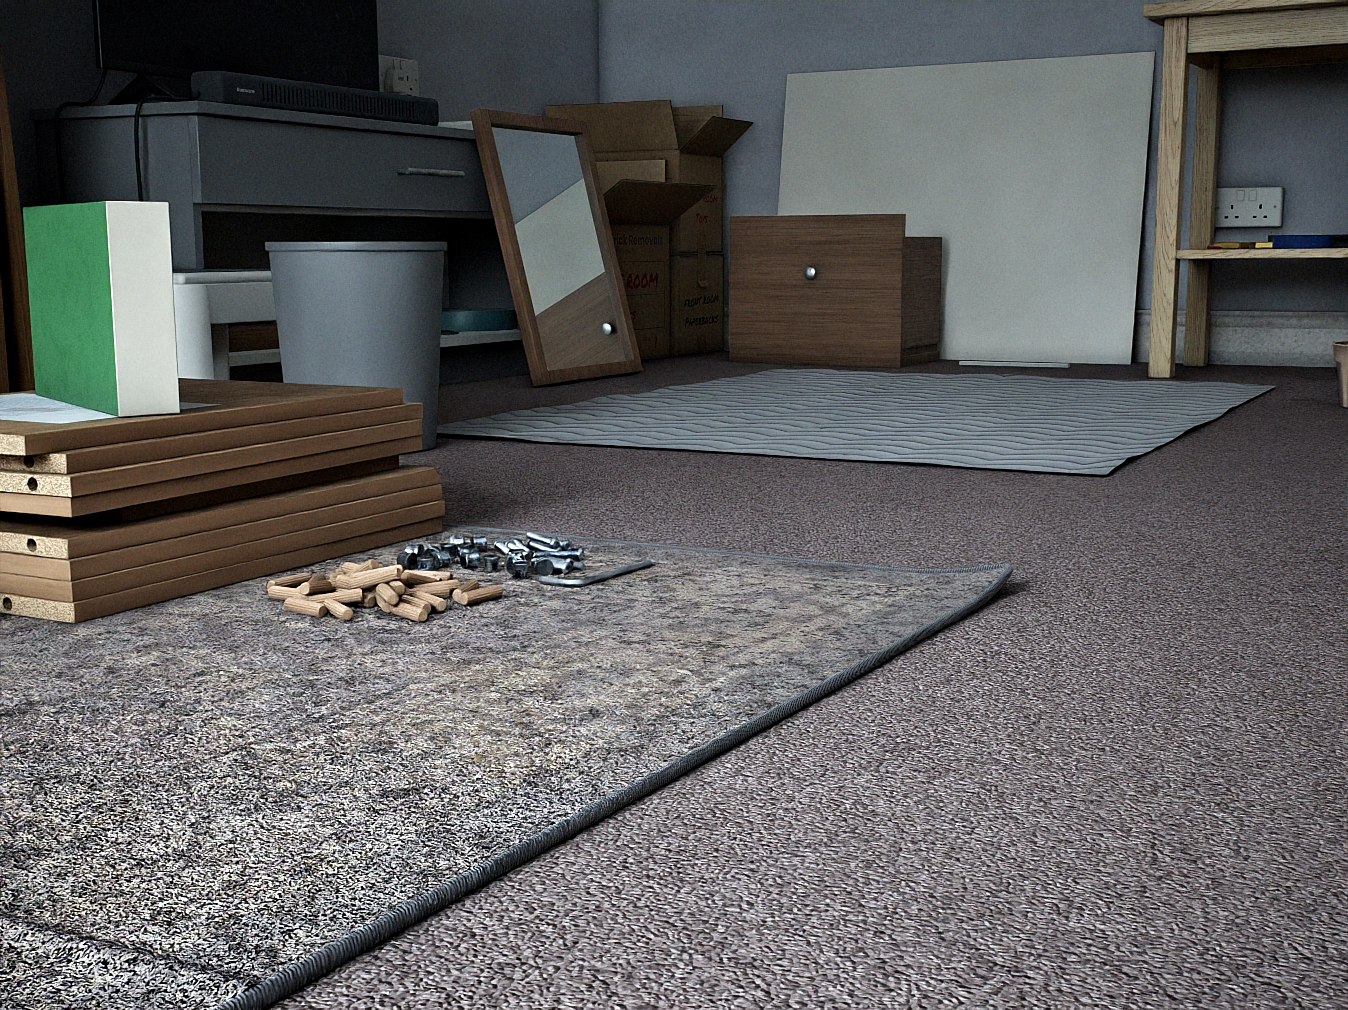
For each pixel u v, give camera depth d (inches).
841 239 147.20
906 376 134.76
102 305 50.79
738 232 151.86
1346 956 25.34
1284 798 32.48
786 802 32.27
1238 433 94.46
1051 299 151.63
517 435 93.89
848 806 32.03
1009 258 153.51
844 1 160.58
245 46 117.08
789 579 52.27
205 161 102.68
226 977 23.70
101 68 106.28
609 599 49.60
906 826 30.93
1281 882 28.24
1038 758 34.99
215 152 103.38
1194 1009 23.58
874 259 146.00
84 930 25.79
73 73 113.82
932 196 157.07
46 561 46.88
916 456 84.03
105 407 51.55
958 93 155.99
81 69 114.39
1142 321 150.76
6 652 43.38
